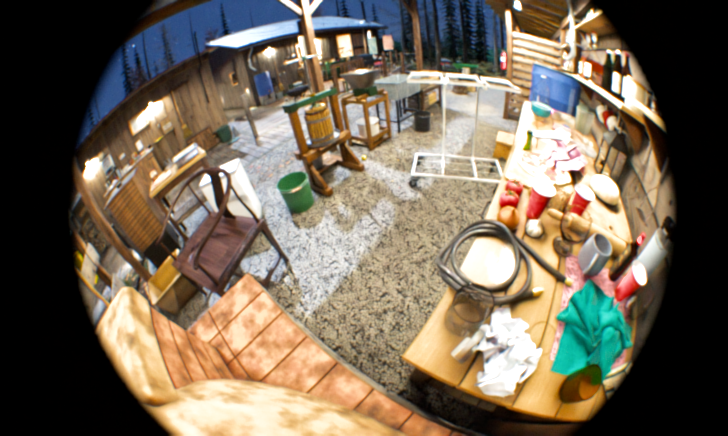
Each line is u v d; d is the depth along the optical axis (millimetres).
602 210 478
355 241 1704
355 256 1598
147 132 2727
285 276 1521
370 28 8572
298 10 1561
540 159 742
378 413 334
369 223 1829
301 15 1647
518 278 426
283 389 361
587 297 308
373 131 2767
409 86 2803
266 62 6250
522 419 390
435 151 2584
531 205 523
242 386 293
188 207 1899
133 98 2033
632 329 175
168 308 1137
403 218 1823
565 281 369
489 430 514
